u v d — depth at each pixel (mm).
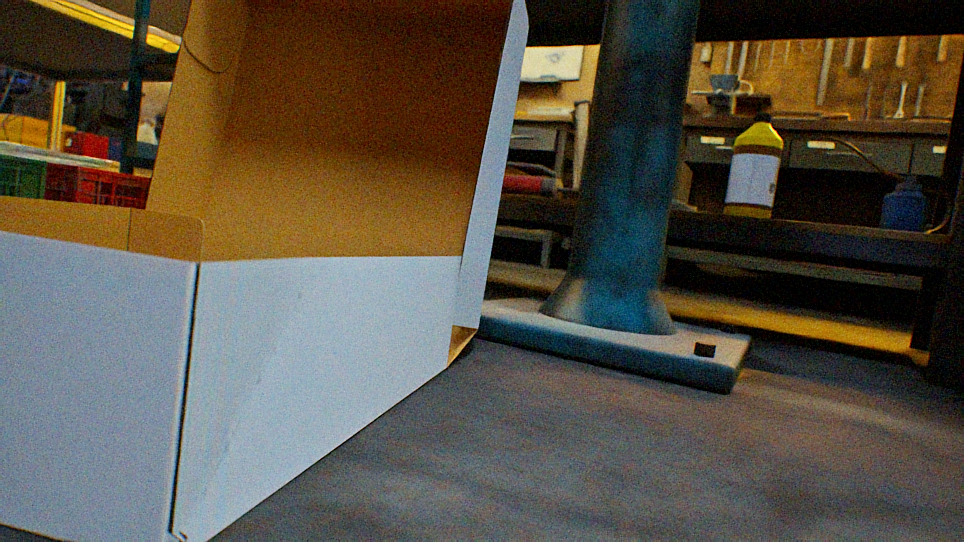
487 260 650
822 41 3220
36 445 207
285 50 739
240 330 225
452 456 338
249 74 744
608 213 789
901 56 3001
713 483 352
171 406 195
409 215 682
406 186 687
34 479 208
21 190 1296
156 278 195
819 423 540
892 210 1096
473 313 627
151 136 4490
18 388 208
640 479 342
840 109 3177
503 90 608
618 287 784
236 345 223
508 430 398
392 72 708
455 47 697
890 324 2421
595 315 770
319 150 713
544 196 1400
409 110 698
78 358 202
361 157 702
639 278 789
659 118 777
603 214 793
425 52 704
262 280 236
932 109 2991
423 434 368
